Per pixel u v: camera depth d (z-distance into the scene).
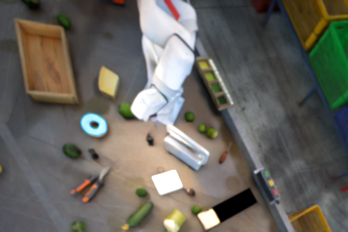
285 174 2.079
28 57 0.781
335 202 2.299
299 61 2.334
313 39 1.853
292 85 2.252
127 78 0.925
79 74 0.854
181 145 0.863
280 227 1.124
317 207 1.539
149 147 0.928
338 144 2.423
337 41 1.693
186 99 1.020
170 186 0.918
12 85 0.766
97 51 0.891
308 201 2.153
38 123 0.783
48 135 0.791
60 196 0.784
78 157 0.820
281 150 2.094
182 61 0.525
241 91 1.991
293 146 2.160
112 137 0.875
